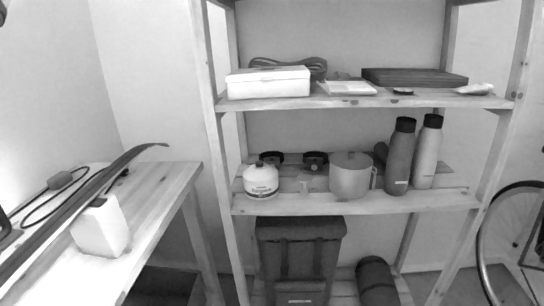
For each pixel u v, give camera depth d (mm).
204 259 866
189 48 881
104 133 974
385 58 820
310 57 783
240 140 965
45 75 675
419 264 1223
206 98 559
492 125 864
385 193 700
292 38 831
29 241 288
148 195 603
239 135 956
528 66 431
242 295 868
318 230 782
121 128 1059
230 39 806
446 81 614
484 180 590
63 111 757
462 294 1066
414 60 808
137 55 909
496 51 742
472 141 905
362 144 972
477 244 1075
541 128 832
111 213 404
